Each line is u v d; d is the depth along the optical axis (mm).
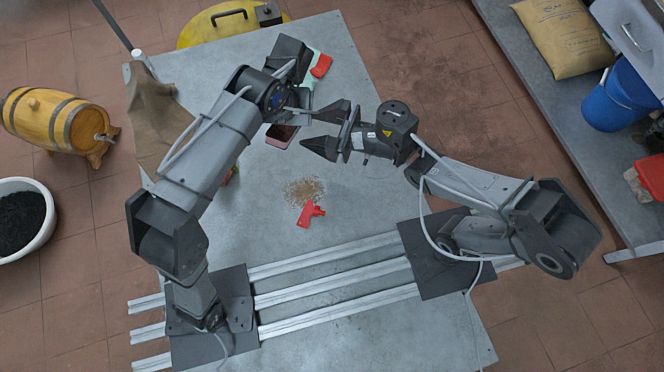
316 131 1037
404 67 2097
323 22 1180
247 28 1377
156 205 463
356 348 837
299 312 863
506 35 1937
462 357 833
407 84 2055
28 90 1627
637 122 1757
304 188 974
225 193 966
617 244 1745
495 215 555
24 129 1588
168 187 458
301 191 971
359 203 962
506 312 1627
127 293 1632
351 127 705
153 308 840
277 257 908
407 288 857
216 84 1089
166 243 482
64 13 2201
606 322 1618
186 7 2233
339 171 994
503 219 532
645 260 1719
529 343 1582
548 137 1947
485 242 644
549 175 1868
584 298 1653
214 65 1114
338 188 976
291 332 847
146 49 2115
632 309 1640
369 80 1102
